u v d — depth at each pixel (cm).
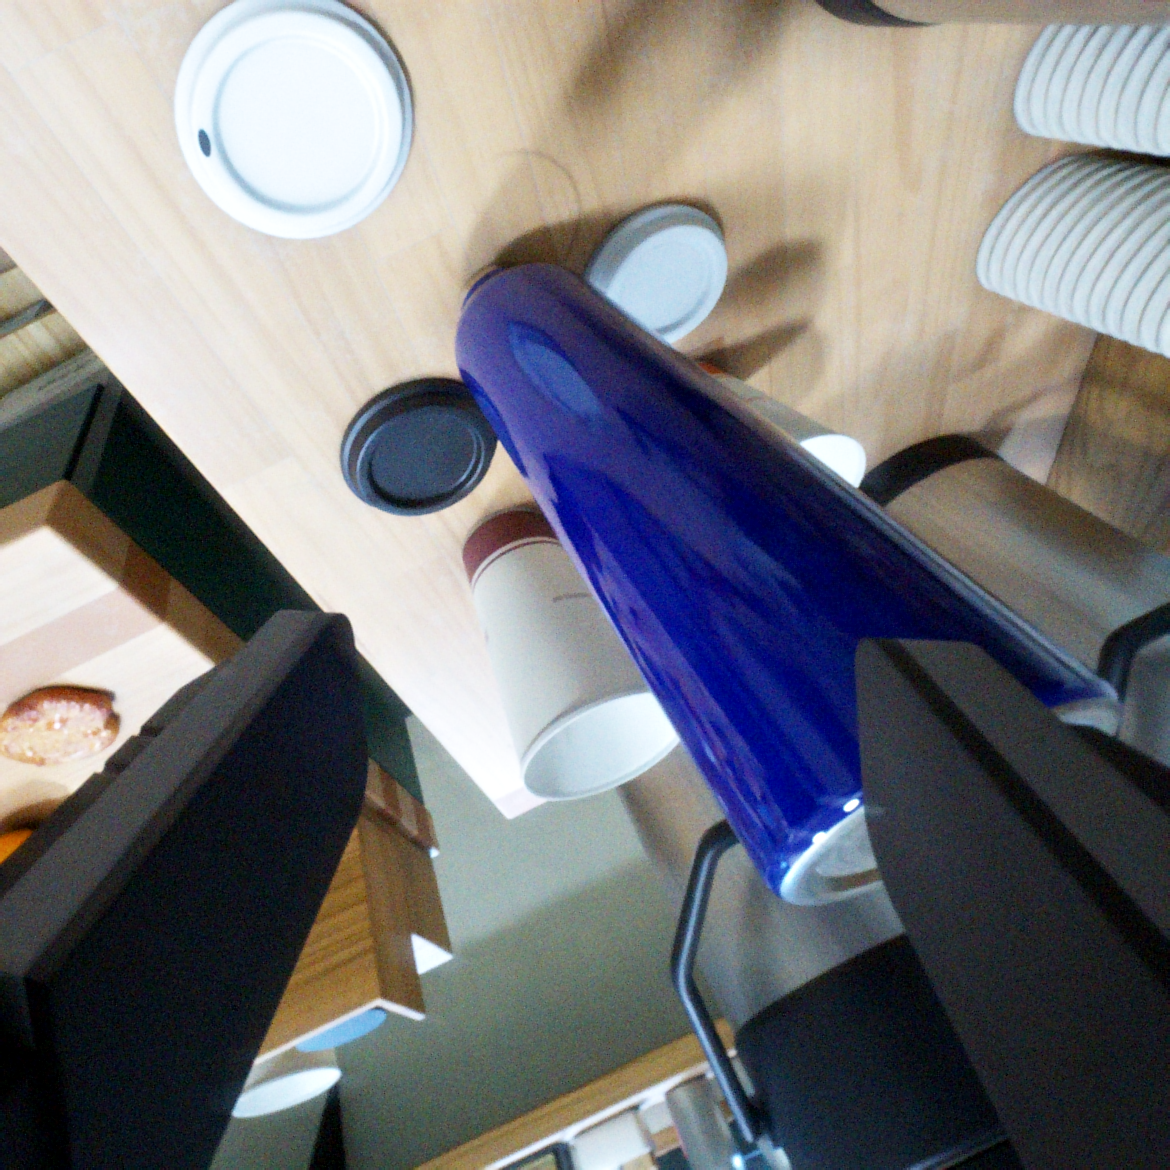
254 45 20.9
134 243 24.7
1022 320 41.8
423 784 177.5
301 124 23.0
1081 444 49.9
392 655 43.4
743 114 28.6
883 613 10.8
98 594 33.7
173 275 25.8
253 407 30.1
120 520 36.8
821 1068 27.1
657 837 37.2
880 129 30.9
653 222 29.4
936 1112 24.5
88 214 23.7
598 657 28.4
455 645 44.8
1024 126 32.8
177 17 21.2
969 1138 23.8
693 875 30.6
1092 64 28.6
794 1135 27.7
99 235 24.2
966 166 33.6
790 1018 28.6
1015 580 37.8
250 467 31.9
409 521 36.9
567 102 26.2
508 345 22.0
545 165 27.4
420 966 55.2
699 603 12.7
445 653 45.0
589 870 148.5
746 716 11.2
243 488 32.5
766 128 29.2
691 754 12.9
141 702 39.3
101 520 35.0
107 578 33.4
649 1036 124.8
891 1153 24.6
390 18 22.9
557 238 29.5
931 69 29.8
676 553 13.5
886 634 10.5
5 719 35.8
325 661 5.7
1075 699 9.5
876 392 41.9
